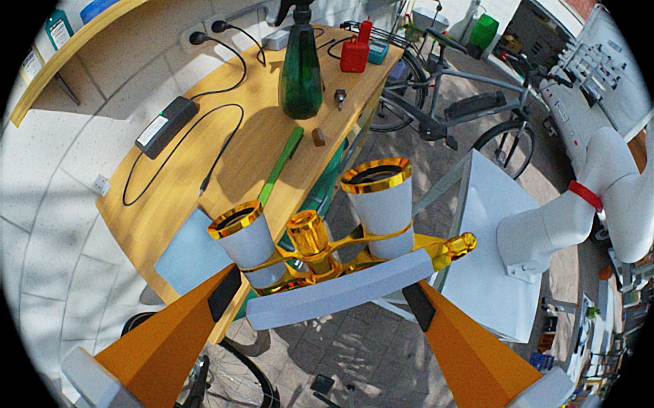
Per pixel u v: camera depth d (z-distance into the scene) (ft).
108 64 0.636
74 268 0.811
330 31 2.265
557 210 0.752
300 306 0.221
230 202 1.157
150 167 1.193
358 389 2.793
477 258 1.204
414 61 3.161
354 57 1.617
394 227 0.241
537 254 0.921
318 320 3.311
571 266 4.127
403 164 0.247
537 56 13.726
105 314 1.228
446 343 0.179
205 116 1.421
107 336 1.213
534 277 1.138
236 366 2.760
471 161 1.569
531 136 3.037
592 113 2.667
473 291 1.107
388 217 0.232
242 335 3.036
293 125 1.432
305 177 1.269
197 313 0.185
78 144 0.685
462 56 9.157
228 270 0.283
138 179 1.143
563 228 0.691
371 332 3.284
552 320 3.119
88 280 0.997
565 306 2.567
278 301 0.232
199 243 1.021
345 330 3.274
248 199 1.176
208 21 1.190
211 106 1.471
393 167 0.264
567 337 2.914
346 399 2.685
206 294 0.212
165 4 0.725
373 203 0.225
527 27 11.461
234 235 0.244
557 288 3.753
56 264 0.581
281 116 1.461
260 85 1.609
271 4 1.721
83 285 0.921
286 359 2.952
